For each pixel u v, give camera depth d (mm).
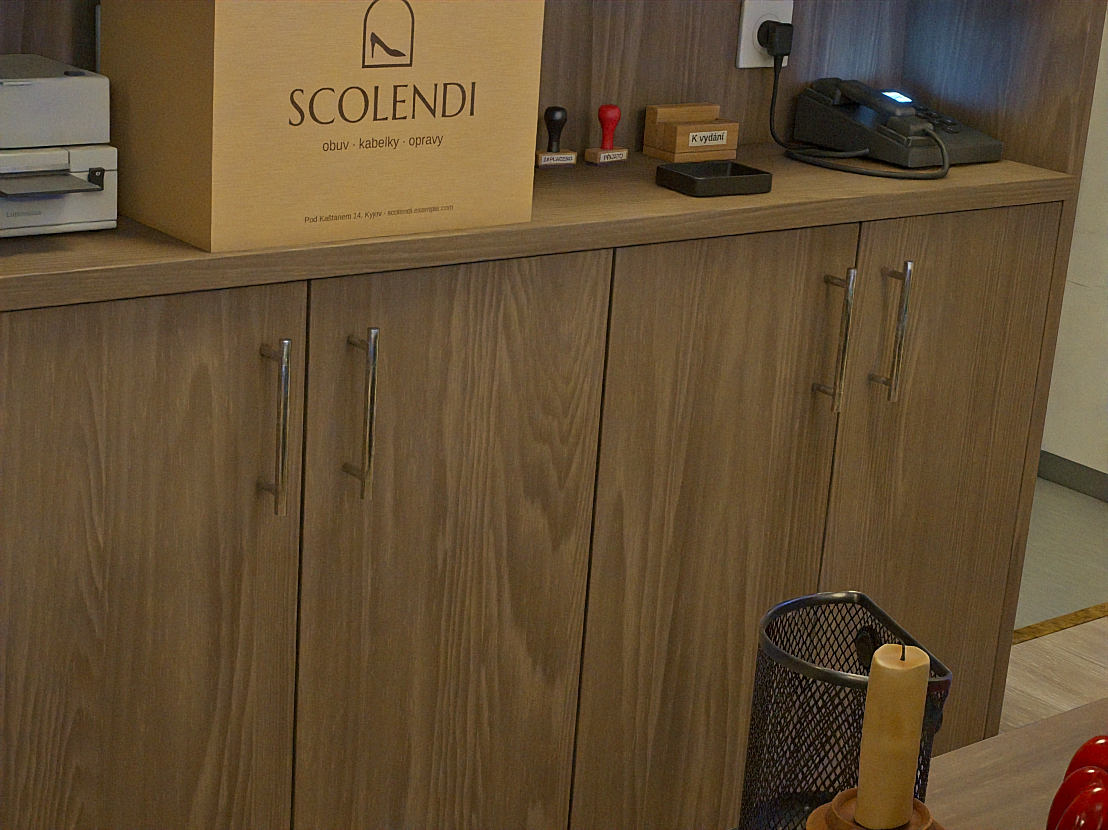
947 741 2651
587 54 2320
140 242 1770
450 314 1934
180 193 1779
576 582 2141
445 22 1840
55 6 1903
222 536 1842
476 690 2095
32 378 1678
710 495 2233
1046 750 918
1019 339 2503
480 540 2040
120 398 1735
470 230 1913
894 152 2411
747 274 2171
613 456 2123
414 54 1828
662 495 2186
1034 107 2497
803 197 2195
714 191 2157
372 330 1830
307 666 1946
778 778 770
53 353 1684
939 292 2381
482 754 2126
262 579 1884
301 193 1792
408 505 1968
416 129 1853
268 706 1930
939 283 2376
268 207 1774
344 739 2002
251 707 1918
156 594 1815
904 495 2448
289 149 1772
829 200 2199
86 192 1769
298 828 1997
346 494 1917
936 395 2432
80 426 1719
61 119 1750
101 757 1828
